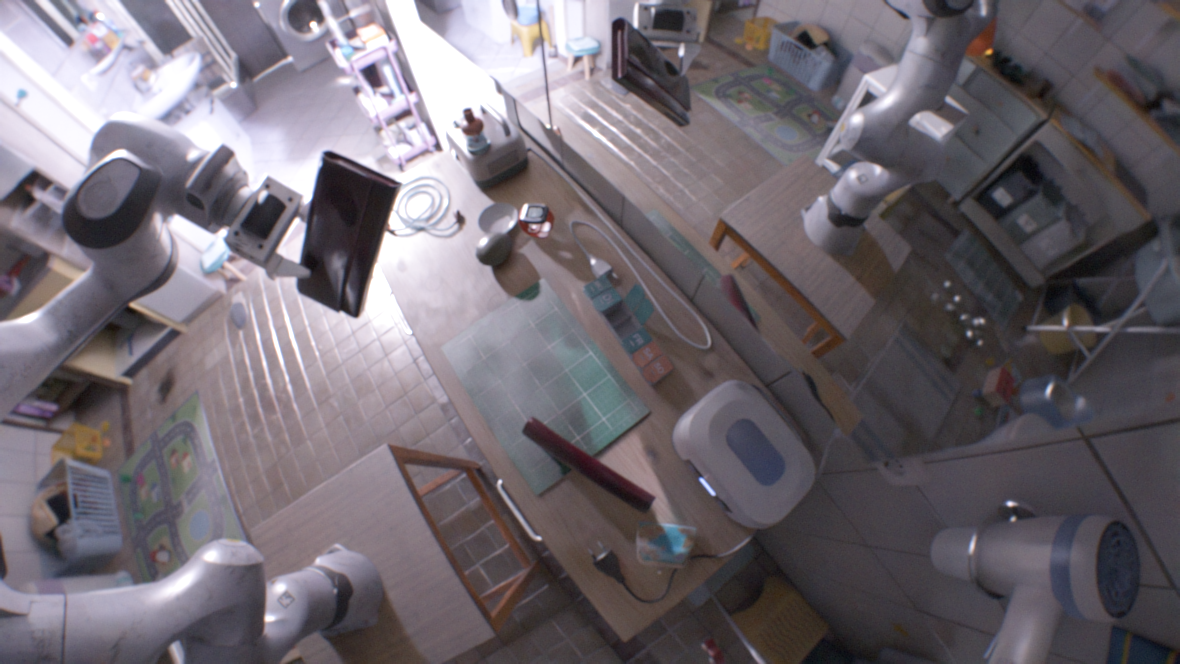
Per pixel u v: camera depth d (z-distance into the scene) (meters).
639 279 0.692
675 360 0.638
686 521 0.537
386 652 0.567
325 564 0.557
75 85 0.815
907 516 0.443
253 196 0.340
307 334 1.576
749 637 0.983
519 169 0.786
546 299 0.678
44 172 0.664
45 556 0.822
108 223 0.211
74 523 0.893
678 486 0.559
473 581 1.200
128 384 1.443
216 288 1.598
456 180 0.797
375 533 0.665
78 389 1.201
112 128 0.220
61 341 0.213
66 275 0.885
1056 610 0.154
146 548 1.105
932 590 0.455
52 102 0.638
